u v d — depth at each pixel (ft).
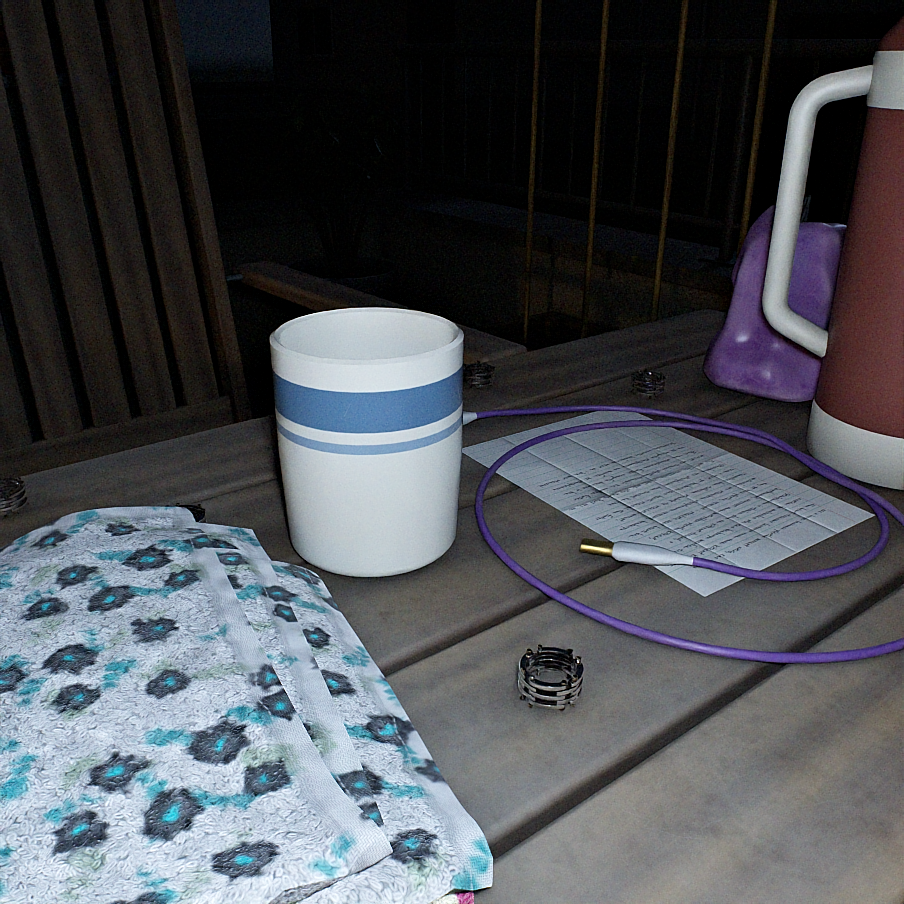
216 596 0.979
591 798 0.849
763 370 1.799
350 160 7.841
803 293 1.760
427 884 0.670
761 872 0.767
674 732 0.961
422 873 0.671
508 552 1.274
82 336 3.286
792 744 0.914
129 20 3.251
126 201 3.328
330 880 0.622
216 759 0.747
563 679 1.012
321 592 1.130
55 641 0.897
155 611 0.948
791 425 1.731
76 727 0.781
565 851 0.788
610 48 6.940
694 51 6.348
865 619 1.123
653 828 0.813
